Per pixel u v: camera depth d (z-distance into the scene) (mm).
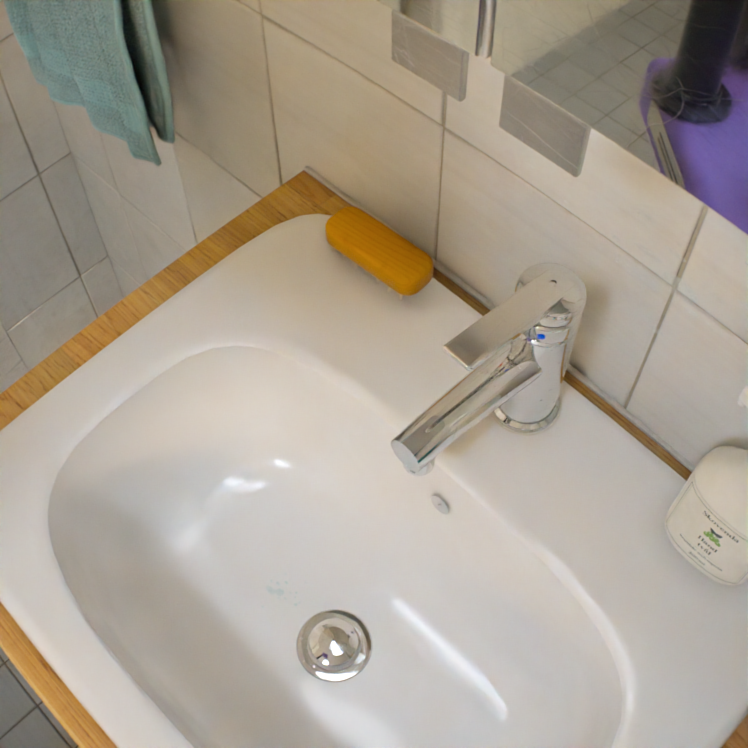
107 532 739
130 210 1298
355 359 702
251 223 795
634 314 620
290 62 724
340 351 706
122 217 1350
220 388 751
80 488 695
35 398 714
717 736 568
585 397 690
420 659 736
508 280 710
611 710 600
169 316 722
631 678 588
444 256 756
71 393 690
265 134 842
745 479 533
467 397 572
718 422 625
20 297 1458
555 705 693
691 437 661
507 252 686
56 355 733
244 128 865
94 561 717
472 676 727
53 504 659
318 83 717
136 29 762
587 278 634
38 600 613
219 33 773
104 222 1441
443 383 692
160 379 706
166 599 754
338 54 667
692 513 581
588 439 670
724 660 592
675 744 566
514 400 646
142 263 1428
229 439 794
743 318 538
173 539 776
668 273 565
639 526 638
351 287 734
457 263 749
